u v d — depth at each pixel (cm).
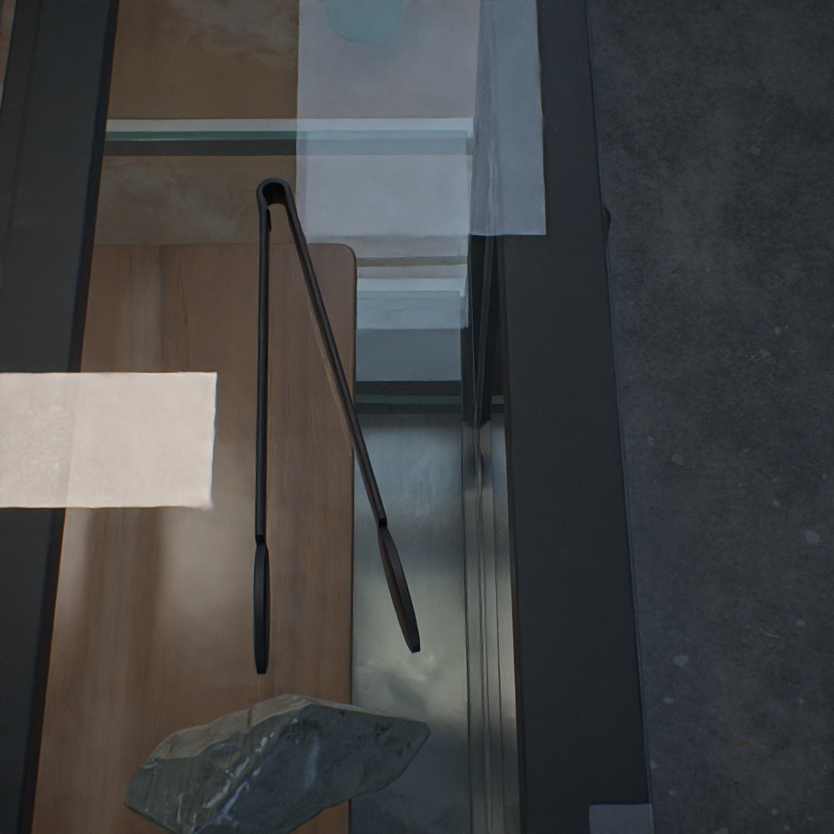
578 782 68.3
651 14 270.6
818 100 261.8
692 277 245.3
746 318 241.7
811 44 267.5
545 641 71.3
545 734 69.3
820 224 250.0
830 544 224.0
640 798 68.0
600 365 78.1
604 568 73.0
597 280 80.5
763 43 267.6
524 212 82.5
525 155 84.2
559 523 74.1
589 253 81.3
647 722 211.6
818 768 208.8
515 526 74.0
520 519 74.2
